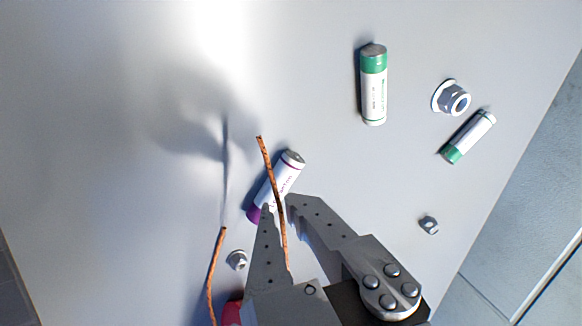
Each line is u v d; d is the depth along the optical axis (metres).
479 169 0.383
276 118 0.217
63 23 0.141
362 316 0.143
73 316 0.223
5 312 0.166
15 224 0.175
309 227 0.191
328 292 0.153
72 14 0.141
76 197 0.183
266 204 0.205
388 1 0.210
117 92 0.165
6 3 0.130
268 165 0.190
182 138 0.194
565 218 0.466
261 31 0.183
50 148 0.164
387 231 0.358
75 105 0.159
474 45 0.269
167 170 0.200
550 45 0.319
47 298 0.207
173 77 0.174
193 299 0.270
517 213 0.516
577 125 0.438
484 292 0.581
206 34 0.170
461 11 0.243
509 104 0.340
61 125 0.161
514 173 0.510
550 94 0.369
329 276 0.183
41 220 0.180
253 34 0.182
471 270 0.594
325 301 0.145
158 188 0.203
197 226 0.233
